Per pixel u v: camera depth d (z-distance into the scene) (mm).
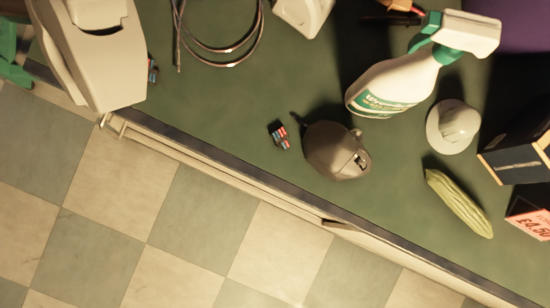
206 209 1200
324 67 603
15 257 1147
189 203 1191
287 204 1147
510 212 679
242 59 582
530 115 608
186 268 1218
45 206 1138
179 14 565
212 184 1191
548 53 600
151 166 1161
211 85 585
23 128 1100
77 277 1179
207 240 1214
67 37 312
